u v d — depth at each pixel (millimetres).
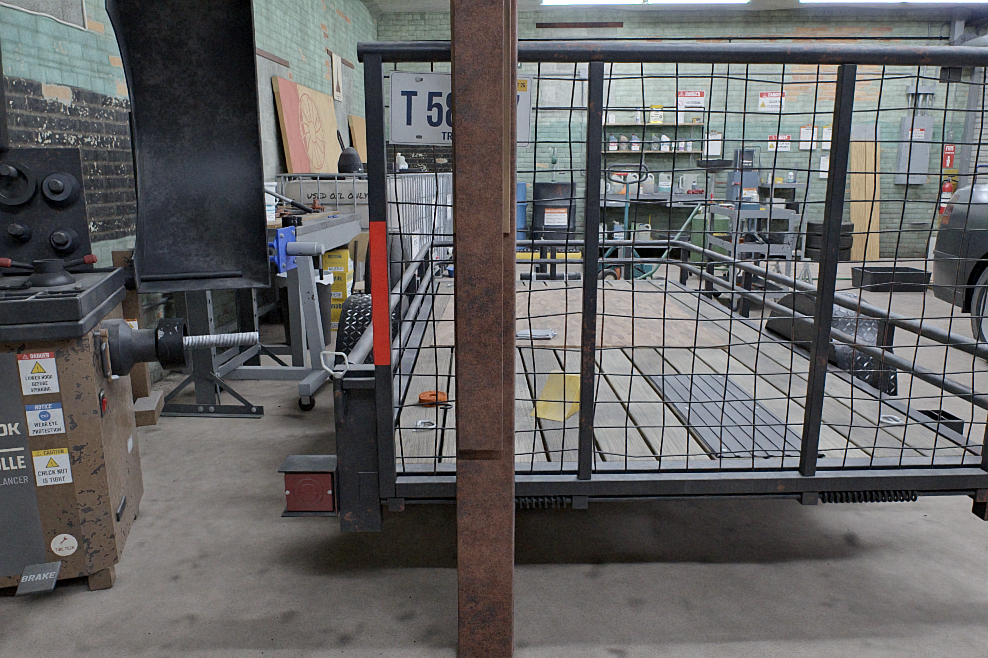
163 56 2582
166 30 2507
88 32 3325
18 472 1839
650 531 2329
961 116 9303
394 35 9518
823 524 2366
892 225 9663
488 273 1331
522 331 3075
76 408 1868
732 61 1471
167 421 3364
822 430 1957
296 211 4813
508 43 1260
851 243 9204
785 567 2109
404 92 1496
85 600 1945
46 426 1837
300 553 2196
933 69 9201
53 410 1835
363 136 8514
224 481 2710
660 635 1802
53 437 1848
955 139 9370
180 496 2582
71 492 1890
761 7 8872
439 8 9162
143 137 2706
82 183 2206
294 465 1694
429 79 1491
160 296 4030
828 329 1598
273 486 2667
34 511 1871
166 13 2445
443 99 1501
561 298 3942
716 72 9358
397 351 2286
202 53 2610
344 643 1773
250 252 2727
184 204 2752
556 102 9581
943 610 1891
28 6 2915
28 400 1812
